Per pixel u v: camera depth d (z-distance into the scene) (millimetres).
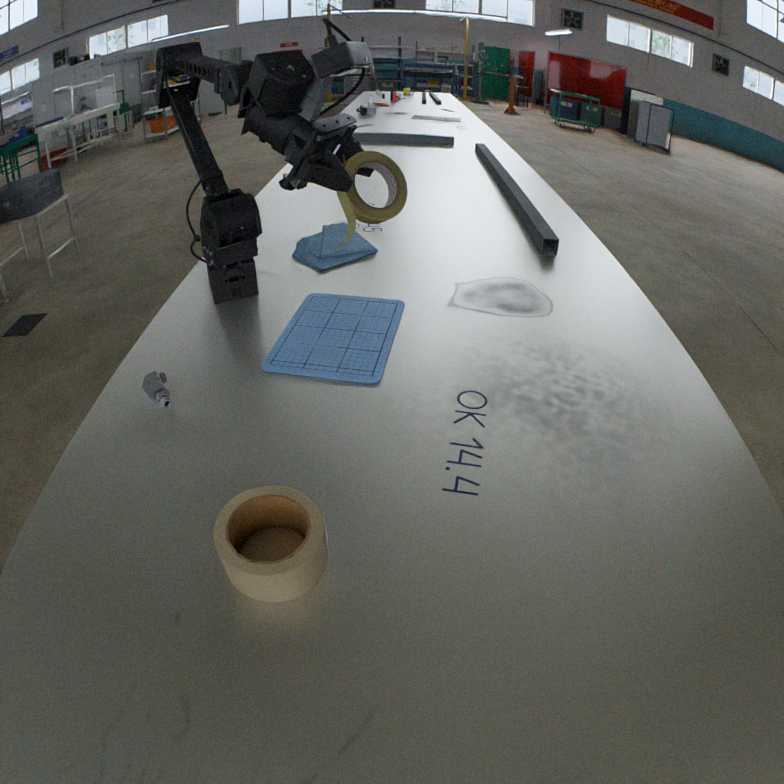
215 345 767
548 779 296
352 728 341
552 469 569
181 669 370
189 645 390
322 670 383
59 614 392
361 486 550
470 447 598
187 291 919
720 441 600
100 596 417
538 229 1093
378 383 693
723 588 421
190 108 823
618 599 429
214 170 796
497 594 443
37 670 337
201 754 309
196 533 491
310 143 511
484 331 804
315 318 823
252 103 522
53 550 452
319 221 1211
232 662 382
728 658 356
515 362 737
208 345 767
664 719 322
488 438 610
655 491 536
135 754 297
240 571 406
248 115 535
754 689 321
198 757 307
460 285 932
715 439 604
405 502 533
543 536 495
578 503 528
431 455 588
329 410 648
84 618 394
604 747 312
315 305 857
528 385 694
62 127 6788
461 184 1523
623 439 608
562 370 724
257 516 485
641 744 307
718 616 396
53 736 289
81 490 524
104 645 376
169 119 7881
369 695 366
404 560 475
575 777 294
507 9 11889
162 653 380
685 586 431
